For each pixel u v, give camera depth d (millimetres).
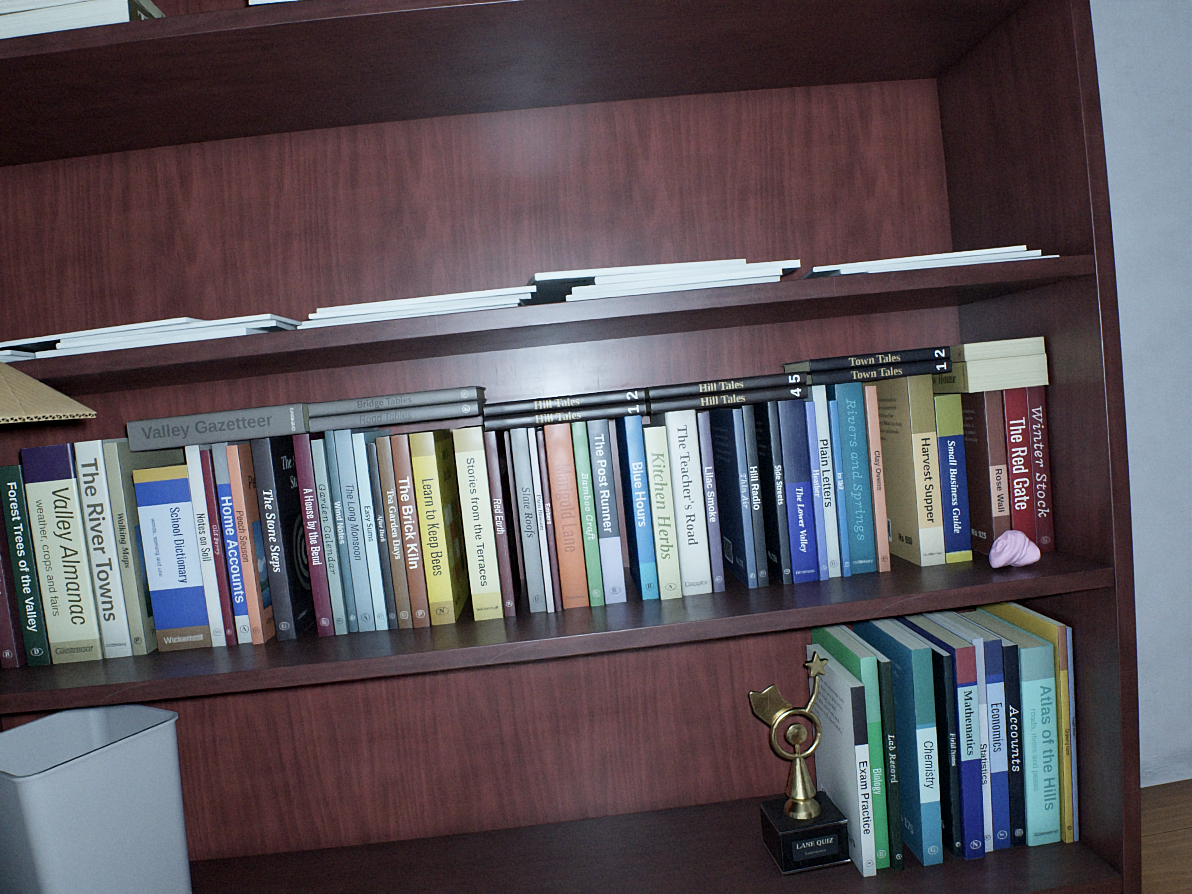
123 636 955
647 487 981
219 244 1135
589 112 1151
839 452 986
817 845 1013
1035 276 873
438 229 1149
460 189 1148
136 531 967
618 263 1165
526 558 980
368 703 1183
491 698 1192
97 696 848
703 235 1169
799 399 979
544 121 1148
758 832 1120
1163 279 1230
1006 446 997
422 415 946
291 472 1020
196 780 1177
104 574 950
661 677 1203
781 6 899
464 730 1193
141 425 929
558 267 1161
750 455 983
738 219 1170
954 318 1195
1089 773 976
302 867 1142
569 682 1197
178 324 844
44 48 806
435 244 1150
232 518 962
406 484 956
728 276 870
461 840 1180
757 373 1184
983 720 996
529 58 975
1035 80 940
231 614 964
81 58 831
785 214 1173
